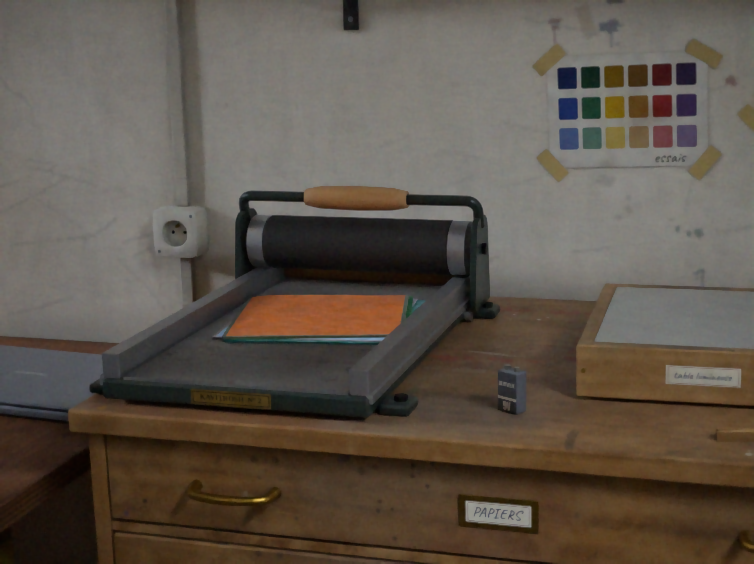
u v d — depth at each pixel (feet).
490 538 4.396
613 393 4.618
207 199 6.536
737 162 5.768
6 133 6.782
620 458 4.146
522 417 4.497
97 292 6.828
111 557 4.856
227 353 4.968
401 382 4.836
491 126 6.048
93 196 6.715
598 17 5.807
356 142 6.251
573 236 6.047
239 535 4.683
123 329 6.830
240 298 5.724
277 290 5.952
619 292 5.348
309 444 4.449
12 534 7.310
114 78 6.541
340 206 5.810
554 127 5.961
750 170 5.759
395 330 4.919
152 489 4.735
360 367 4.465
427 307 5.248
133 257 6.724
